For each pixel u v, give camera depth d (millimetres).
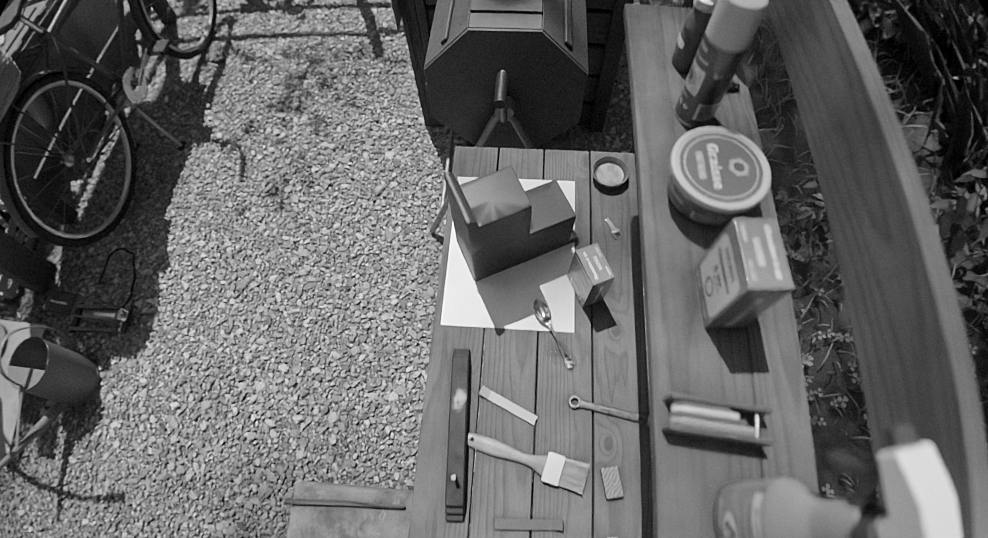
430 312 1825
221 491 1592
